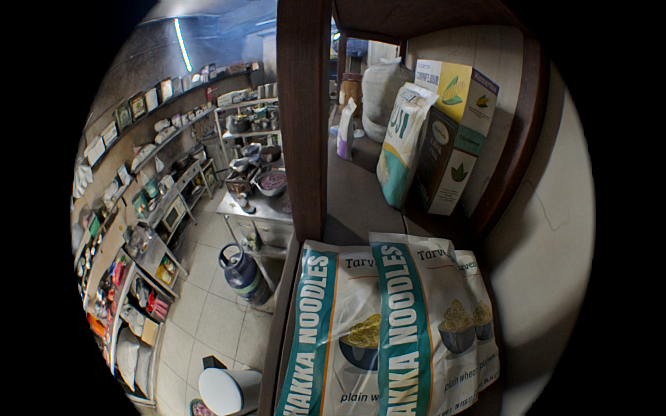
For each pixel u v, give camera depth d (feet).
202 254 6.281
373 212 1.092
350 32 2.014
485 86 0.460
